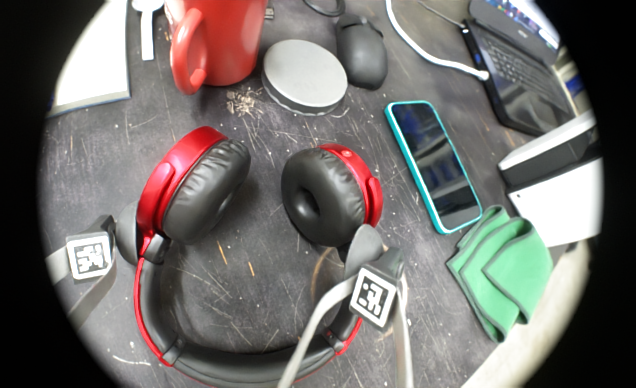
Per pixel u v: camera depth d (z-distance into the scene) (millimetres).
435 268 235
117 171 171
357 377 179
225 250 179
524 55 479
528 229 251
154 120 193
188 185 117
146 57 206
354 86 281
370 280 105
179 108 203
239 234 187
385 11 365
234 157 133
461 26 418
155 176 111
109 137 176
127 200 167
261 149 216
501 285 237
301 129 237
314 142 237
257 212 197
